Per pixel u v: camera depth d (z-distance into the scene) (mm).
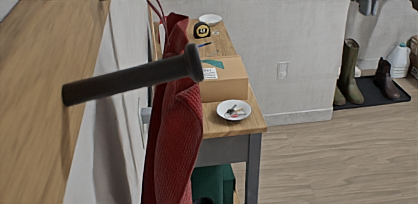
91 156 379
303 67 2327
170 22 474
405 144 2339
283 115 2485
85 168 349
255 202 1367
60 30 233
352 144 2351
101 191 410
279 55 2259
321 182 2093
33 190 166
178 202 446
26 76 171
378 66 2839
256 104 1273
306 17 2154
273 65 2290
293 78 2359
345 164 2206
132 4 1060
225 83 1253
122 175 575
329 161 2230
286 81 2363
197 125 409
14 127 152
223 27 1810
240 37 2163
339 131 2459
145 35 1591
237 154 1243
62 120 220
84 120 363
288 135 2436
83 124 358
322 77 2385
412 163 2199
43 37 199
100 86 224
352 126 2500
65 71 237
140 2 1445
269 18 2126
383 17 2904
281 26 2162
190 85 396
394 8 2876
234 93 1278
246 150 1240
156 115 503
